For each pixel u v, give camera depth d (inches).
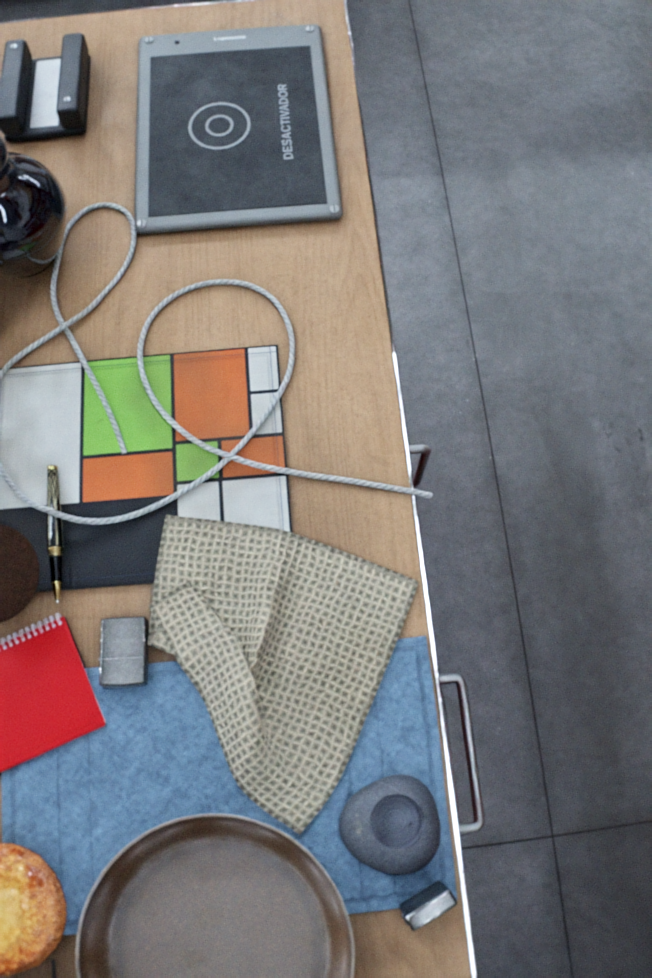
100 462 29.07
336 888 23.41
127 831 24.88
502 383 70.33
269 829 23.96
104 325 31.12
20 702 25.94
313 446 29.67
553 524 66.12
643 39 85.62
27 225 28.35
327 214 32.71
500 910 55.99
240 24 36.87
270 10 37.24
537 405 69.72
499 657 62.31
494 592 64.05
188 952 23.52
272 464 29.25
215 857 24.45
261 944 23.68
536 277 74.17
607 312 73.16
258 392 30.20
